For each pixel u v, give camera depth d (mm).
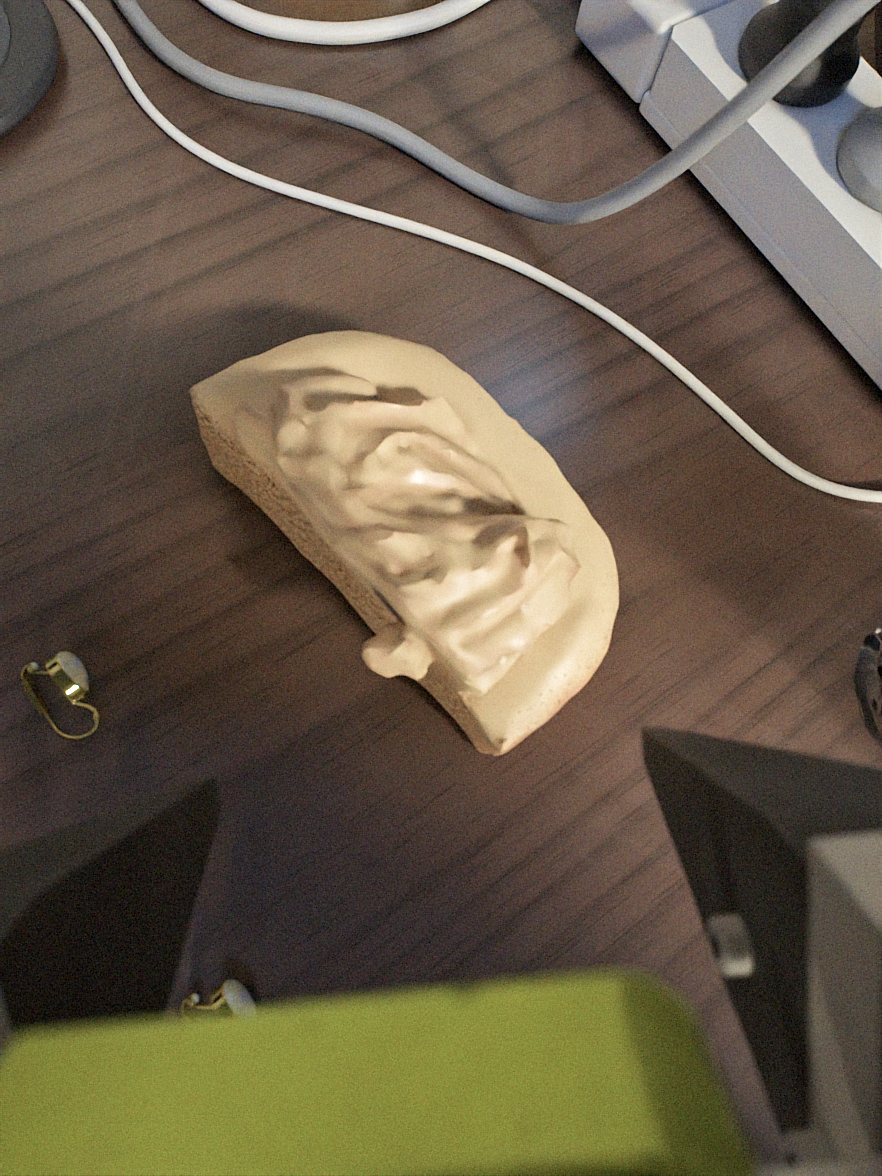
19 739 207
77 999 81
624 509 243
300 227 265
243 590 225
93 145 268
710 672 229
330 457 180
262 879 202
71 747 208
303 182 271
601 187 281
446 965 199
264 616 223
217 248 260
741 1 270
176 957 106
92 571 223
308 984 195
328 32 286
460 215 272
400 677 221
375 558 171
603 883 208
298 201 268
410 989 197
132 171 266
